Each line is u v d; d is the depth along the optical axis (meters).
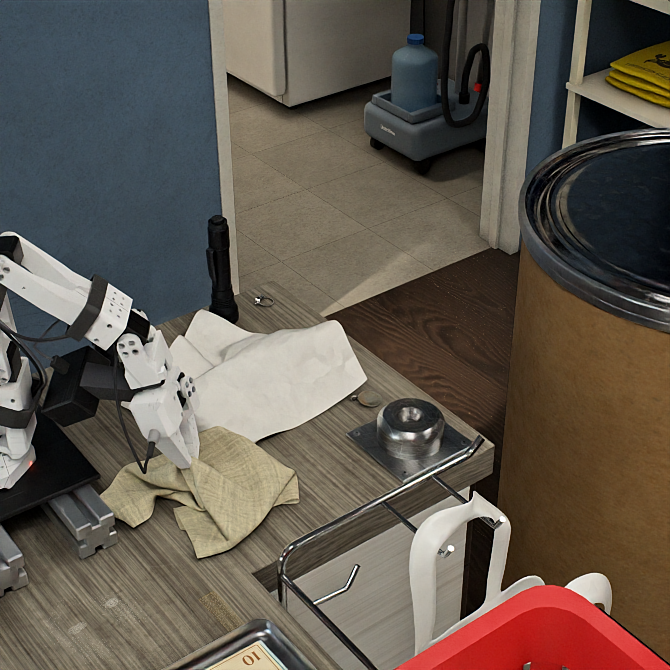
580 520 1.843
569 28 3.172
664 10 2.837
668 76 3.057
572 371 1.732
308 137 4.080
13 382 1.163
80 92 2.399
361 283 3.329
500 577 1.250
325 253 3.461
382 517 1.260
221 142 2.657
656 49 3.208
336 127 4.142
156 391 1.169
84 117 2.430
